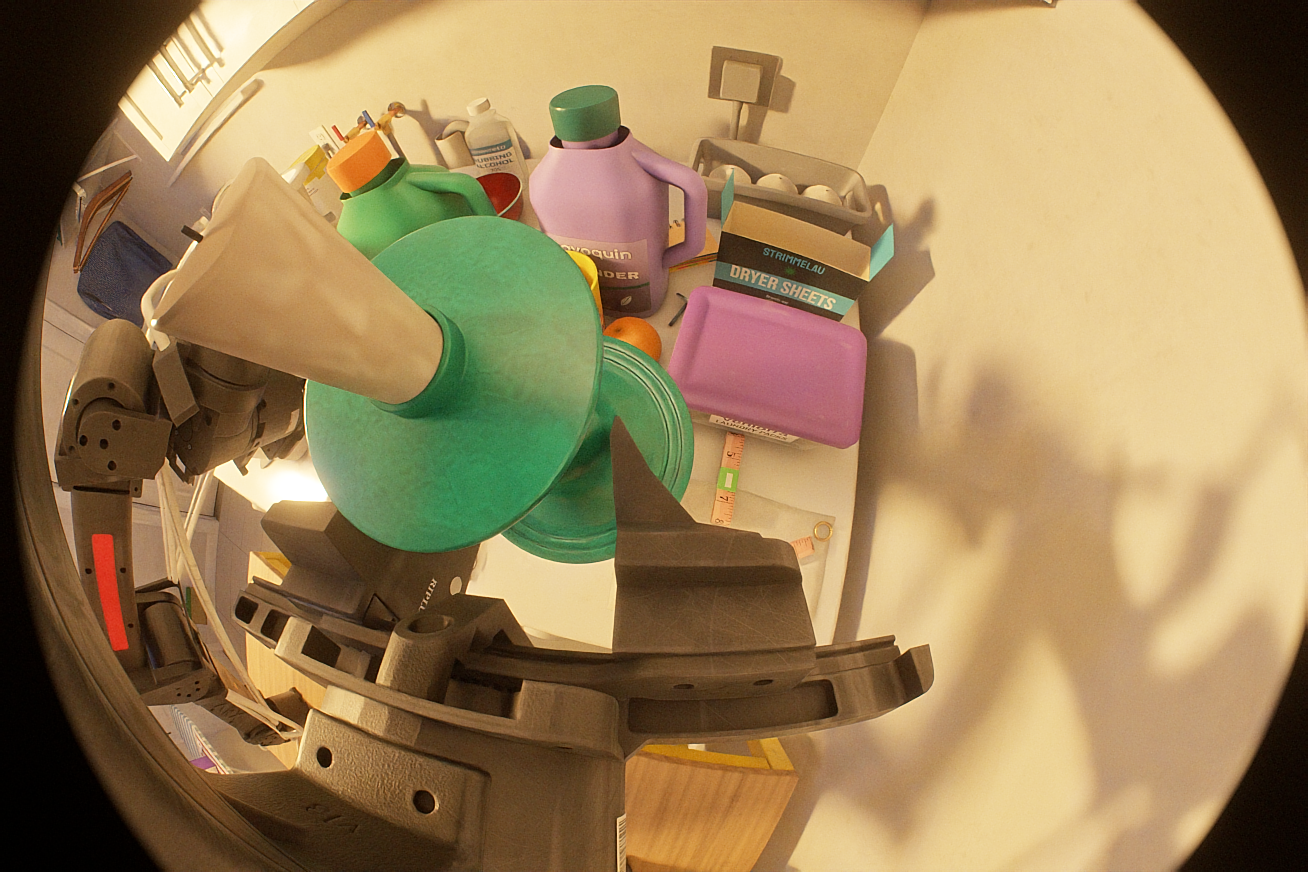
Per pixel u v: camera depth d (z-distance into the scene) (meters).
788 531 0.398
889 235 0.315
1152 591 0.069
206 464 0.094
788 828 0.340
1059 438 0.161
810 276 0.381
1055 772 0.080
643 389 0.155
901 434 0.390
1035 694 0.127
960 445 0.278
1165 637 0.051
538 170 0.251
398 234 0.259
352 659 0.055
